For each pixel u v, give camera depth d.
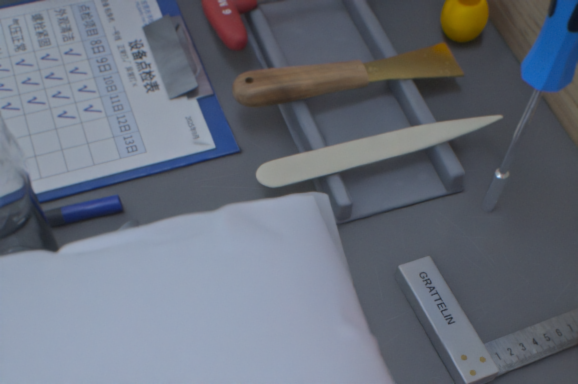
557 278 0.446
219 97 0.505
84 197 0.459
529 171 0.486
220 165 0.476
